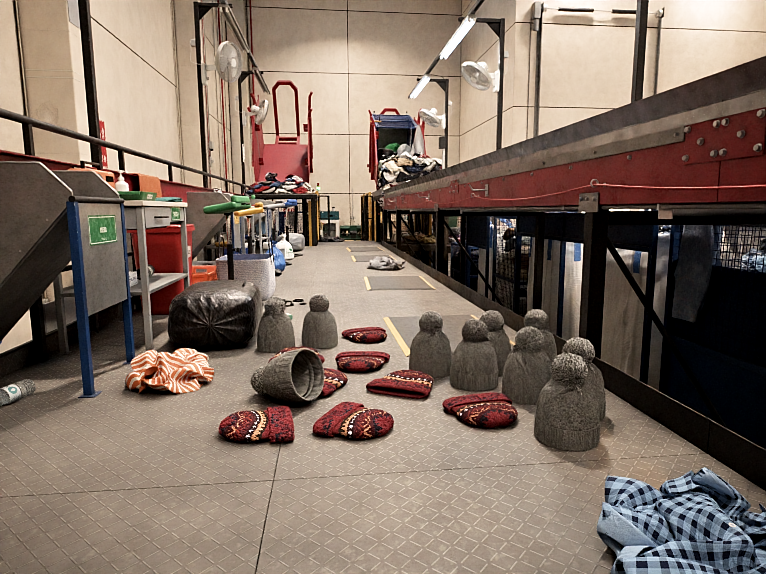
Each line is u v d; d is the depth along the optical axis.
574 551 1.059
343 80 17.559
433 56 17.789
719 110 1.411
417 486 1.310
